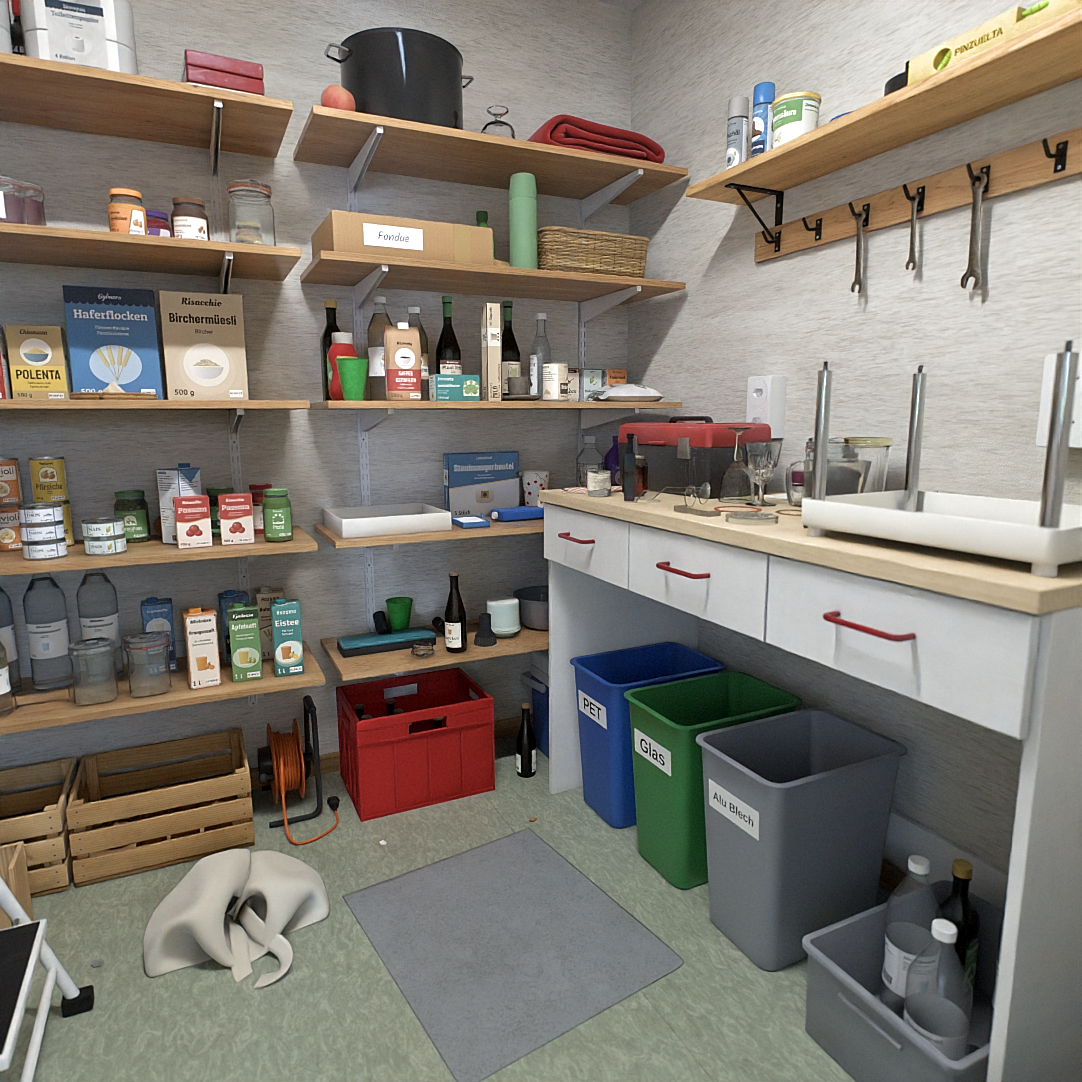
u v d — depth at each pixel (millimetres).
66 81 1519
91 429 1895
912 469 1302
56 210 1798
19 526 1632
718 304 2100
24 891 1554
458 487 2250
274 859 1643
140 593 2000
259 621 2006
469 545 2395
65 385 1743
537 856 1846
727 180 1756
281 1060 1264
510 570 2472
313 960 1497
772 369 1928
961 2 1406
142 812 1764
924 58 1293
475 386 2004
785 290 1866
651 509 1573
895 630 1018
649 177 2154
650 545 1550
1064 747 898
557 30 2273
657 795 1733
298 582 2177
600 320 2482
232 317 1865
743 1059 1260
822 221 1723
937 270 1491
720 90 2026
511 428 2399
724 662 2197
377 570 2275
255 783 2196
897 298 1579
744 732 1614
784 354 1886
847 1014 1218
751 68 1915
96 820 1723
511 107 2246
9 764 1925
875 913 1363
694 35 2106
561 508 1911
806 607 1165
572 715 2140
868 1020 1170
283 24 1950
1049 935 948
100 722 2003
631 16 2371
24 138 1751
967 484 1468
